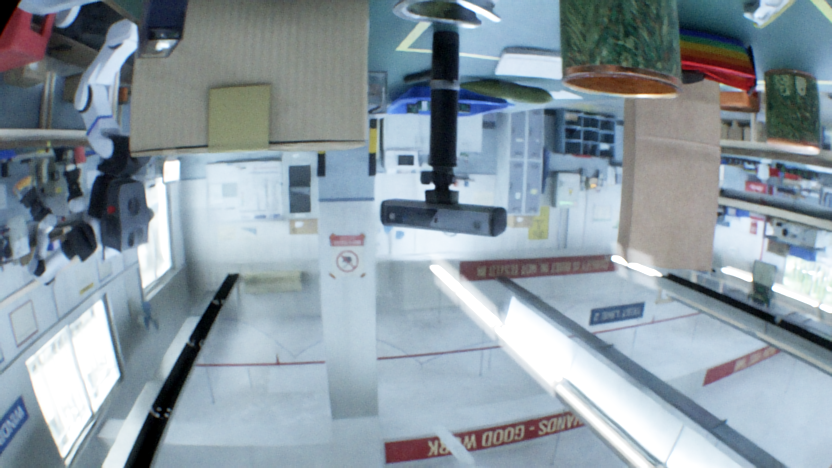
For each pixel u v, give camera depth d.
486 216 0.463
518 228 7.330
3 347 1.484
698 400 4.108
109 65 1.379
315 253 6.501
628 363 4.183
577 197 7.326
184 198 5.737
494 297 7.501
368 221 2.766
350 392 2.999
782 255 4.341
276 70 0.288
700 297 2.684
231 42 0.273
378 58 0.591
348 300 2.845
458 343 5.865
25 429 1.530
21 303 1.760
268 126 0.294
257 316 6.454
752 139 3.213
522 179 6.650
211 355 5.010
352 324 2.890
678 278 3.106
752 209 2.427
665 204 0.529
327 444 3.082
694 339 5.786
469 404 4.352
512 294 7.586
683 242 0.528
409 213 0.501
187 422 3.539
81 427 2.409
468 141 6.211
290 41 0.286
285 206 5.793
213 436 2.935
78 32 1.211
